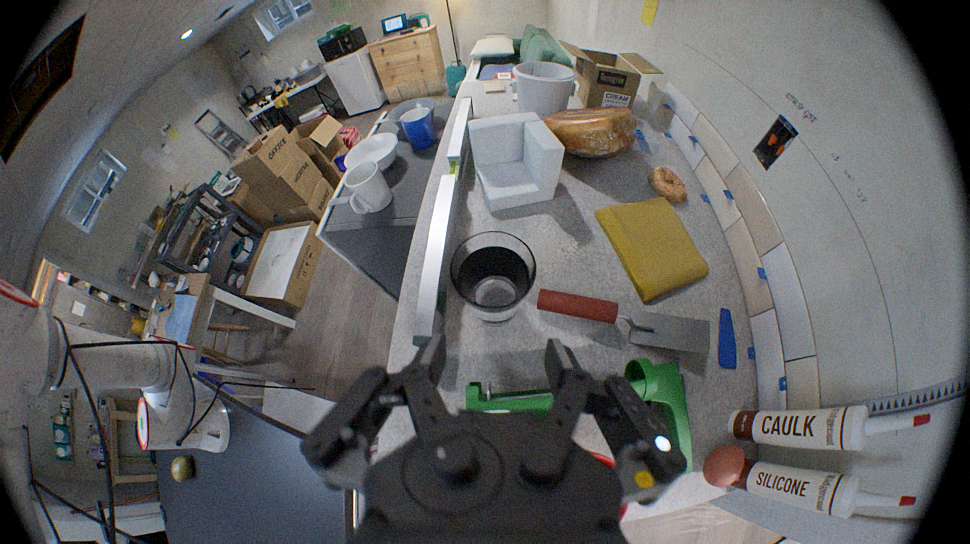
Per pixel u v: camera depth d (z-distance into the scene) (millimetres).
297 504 283
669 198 351
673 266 304
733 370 236
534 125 304
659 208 346
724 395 227
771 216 194
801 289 145
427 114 472
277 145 1023
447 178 356
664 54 341
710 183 335
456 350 315
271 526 258
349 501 302
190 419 263
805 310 136
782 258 180
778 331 186
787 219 165
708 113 285
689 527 621
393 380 109
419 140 523
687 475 198
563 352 126
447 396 294
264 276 1417
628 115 280
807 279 136
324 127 1346
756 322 236
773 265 200
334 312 1395
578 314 283
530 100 420
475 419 82
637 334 284
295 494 292
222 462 315
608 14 508
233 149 2210
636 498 51
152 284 688
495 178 377
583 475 55
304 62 1753
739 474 139
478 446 70
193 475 294
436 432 68
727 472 147
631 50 481
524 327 315
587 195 384
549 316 316
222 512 258
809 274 132
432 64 1919
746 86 158
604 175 399
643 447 59
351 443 69
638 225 339
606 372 278
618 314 270
